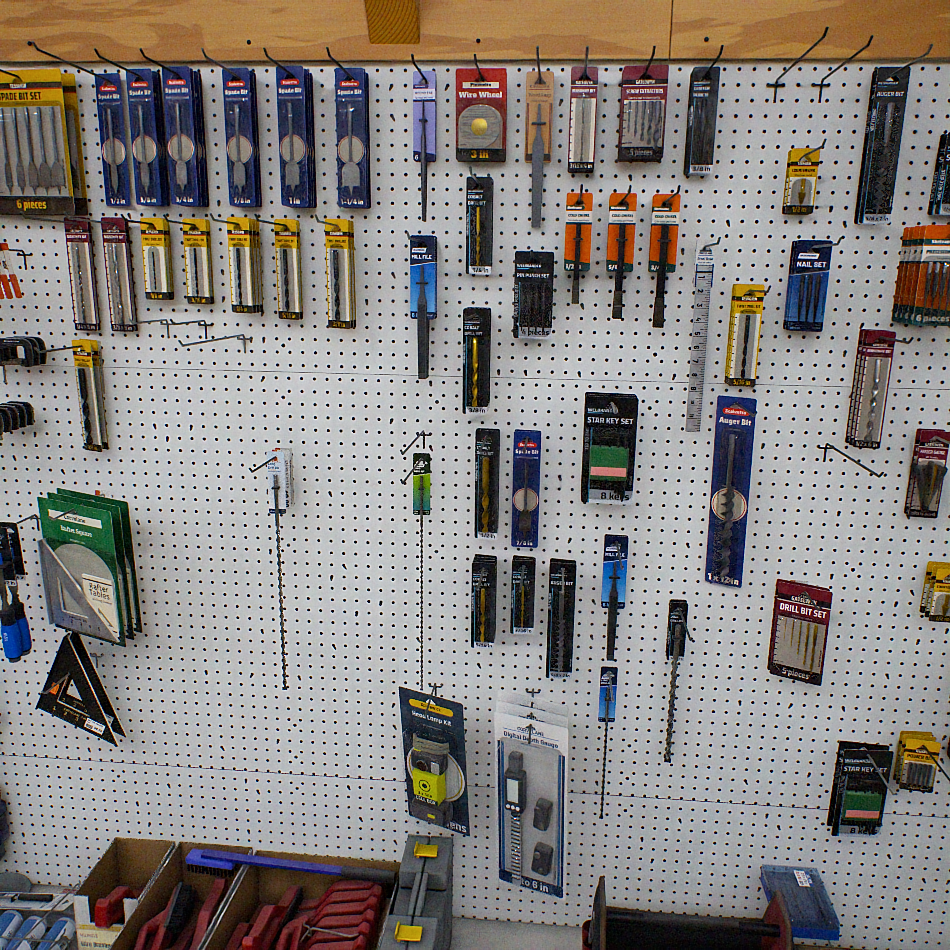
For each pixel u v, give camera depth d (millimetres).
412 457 1822
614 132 1645
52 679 1888
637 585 1841
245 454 1854
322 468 1846
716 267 1683
